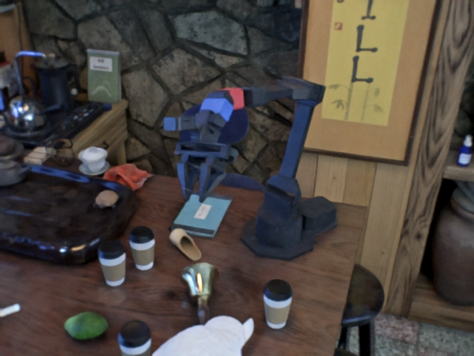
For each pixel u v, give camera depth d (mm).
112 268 1284
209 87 2337
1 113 1915
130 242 1339
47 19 2376
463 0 1638
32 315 1235
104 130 2312
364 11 1725
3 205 1542
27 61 2471
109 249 1280
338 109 1910
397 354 2128
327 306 1282
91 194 1603
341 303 1292
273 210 1464
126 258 1419
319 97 1327
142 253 1341
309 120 1386
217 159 1046
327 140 1980
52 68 2153
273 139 2392
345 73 1840
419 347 2162
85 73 2465
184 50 2302
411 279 2190
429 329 2247
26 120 1984
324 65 1845
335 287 1340
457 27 1679
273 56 2207
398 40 1741
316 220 1517
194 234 1513
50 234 1429
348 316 1572
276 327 1211
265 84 2267
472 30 1672
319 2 1747
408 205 2029
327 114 1930
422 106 1838
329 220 1553
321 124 1955
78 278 1347
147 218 1579
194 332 1049
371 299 1637
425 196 1992
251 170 2495
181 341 1033
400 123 1876
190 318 1238
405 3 1681
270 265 1407
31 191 1610
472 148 2053
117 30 2329
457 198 2045
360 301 1630
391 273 2211
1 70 2242
